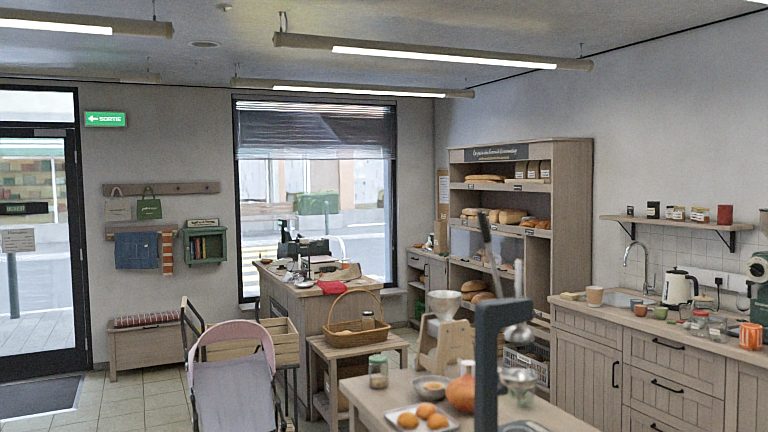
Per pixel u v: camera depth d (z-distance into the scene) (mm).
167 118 5100
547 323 4063
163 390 4502
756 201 3028
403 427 1790
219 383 2864
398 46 3100
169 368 5015
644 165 3683
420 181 6207
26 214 4722
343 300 3964
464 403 1859
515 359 4483
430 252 5733
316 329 3894
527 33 3382
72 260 4873
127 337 4731
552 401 3700
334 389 3460
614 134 3901
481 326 1610
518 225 4627
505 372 1737
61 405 4220
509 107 4973
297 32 3273
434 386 2069
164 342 4854
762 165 2990
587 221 4092
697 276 3311
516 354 4461
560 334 3601
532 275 4291
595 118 4055
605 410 3284
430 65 4347
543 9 2883
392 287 6299
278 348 3280
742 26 3055
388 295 5907
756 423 2474
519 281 1663
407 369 2334
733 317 3066
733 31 3102
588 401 3407
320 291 3874
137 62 4060
